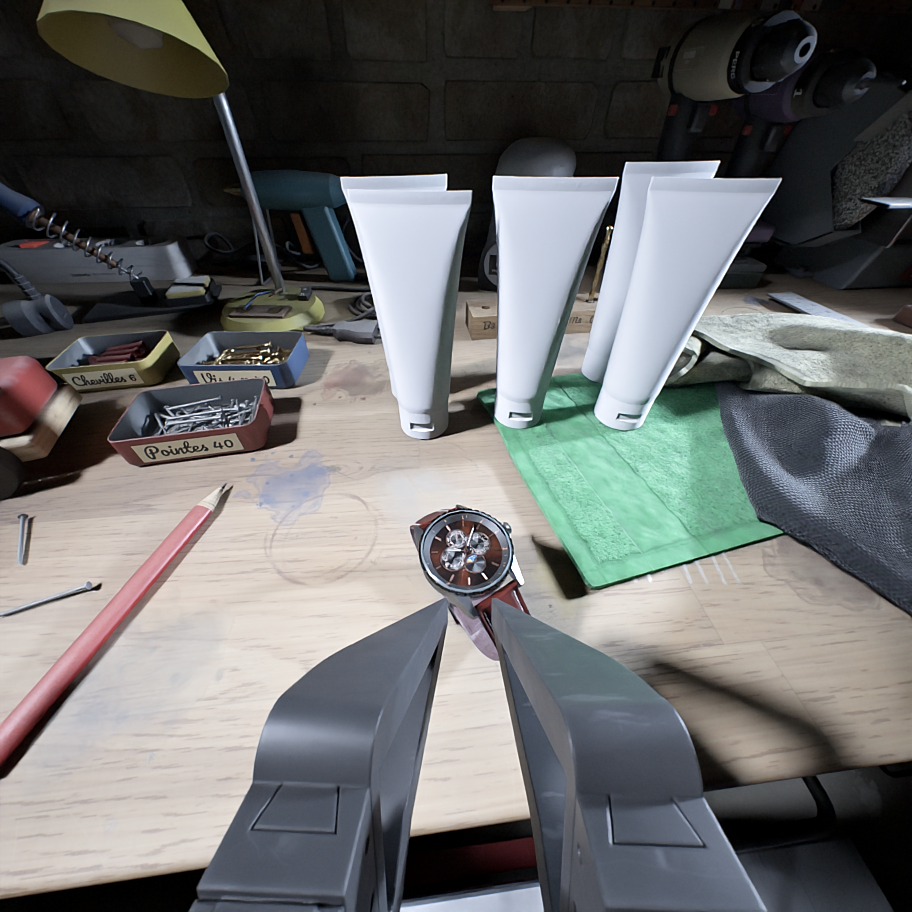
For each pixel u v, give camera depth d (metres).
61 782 0.140
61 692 0.159
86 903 0.685
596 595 0.193
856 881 0.214
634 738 0.057
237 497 0.240
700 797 0.054
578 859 0.054
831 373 0.277
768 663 0.170
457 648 0.175
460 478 0.252
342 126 0.483
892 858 0.727
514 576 0.153
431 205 0.186
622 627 0.182
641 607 0.189
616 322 0.286
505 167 0.447
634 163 0.226
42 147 0.470
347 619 0.184
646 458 0.259
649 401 0.261
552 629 0.098
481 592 0.144
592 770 0.055
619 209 0.243
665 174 0.231
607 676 0.071
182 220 0.536
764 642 0.177
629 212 0.240
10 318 0.374
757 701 0.160
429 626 0.102
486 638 0.172
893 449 0.237
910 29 0.475
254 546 0.214
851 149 0.417
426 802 0.137
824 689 0.163
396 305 0.213
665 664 0.170
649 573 0.200
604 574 0.196
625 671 0.073
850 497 0.211
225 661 0.170
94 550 0.212
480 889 0.217
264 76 0.447
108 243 0.514
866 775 0.816
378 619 0.184
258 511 0.232
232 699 0.160
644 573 0.198
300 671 0.167
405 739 0.091
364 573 0.202
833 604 0.190
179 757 0.146
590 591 0.195
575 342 0.391
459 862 0.584
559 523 0.219
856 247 0.484
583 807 0.053
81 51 0.253
